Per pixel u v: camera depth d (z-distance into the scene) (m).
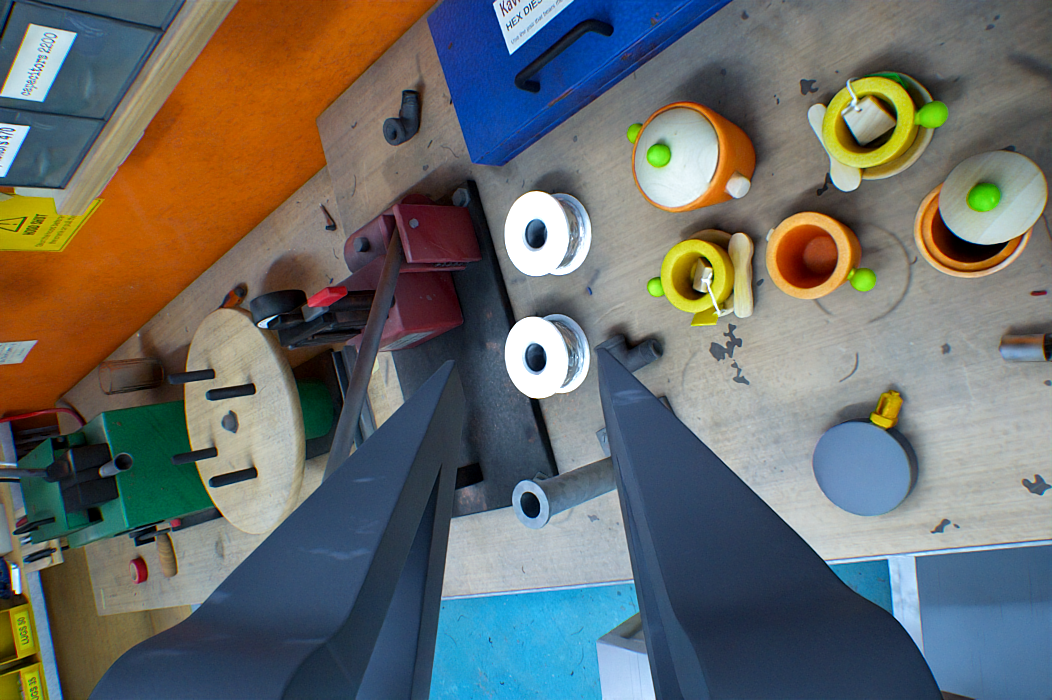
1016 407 0.441
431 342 0.776
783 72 0.515
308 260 1.085
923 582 1.076
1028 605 0.991
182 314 1.394
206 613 0.084
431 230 0.675
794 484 0.538
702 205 0.502
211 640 0.077
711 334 0.572
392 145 0.764
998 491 0.452
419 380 0.795
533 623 1.978
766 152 0.529
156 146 0.883
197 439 1.081
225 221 1.160
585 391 0.660
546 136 0.662
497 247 0.716
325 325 0.647
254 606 0.085
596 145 0.627
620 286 0.624
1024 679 1.003
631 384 0.116
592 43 0.570
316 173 1.051
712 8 0.535
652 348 0.590
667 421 0.107
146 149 0.883
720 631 0.071
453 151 0.744
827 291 0.470
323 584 0.087
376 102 0.818
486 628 2.107
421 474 0.109
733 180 0.494
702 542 0.086
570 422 0.675
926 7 0.453
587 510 0.672
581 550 0.681
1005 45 0.428
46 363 1.648
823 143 0.483
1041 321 0.429
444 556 0.121
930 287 0.466
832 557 0.525
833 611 0.072
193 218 1.115
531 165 0.677
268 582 0.088
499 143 0.647
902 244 0.475
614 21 0.555
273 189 1.096
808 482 0.531
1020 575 0.994
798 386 0.530
